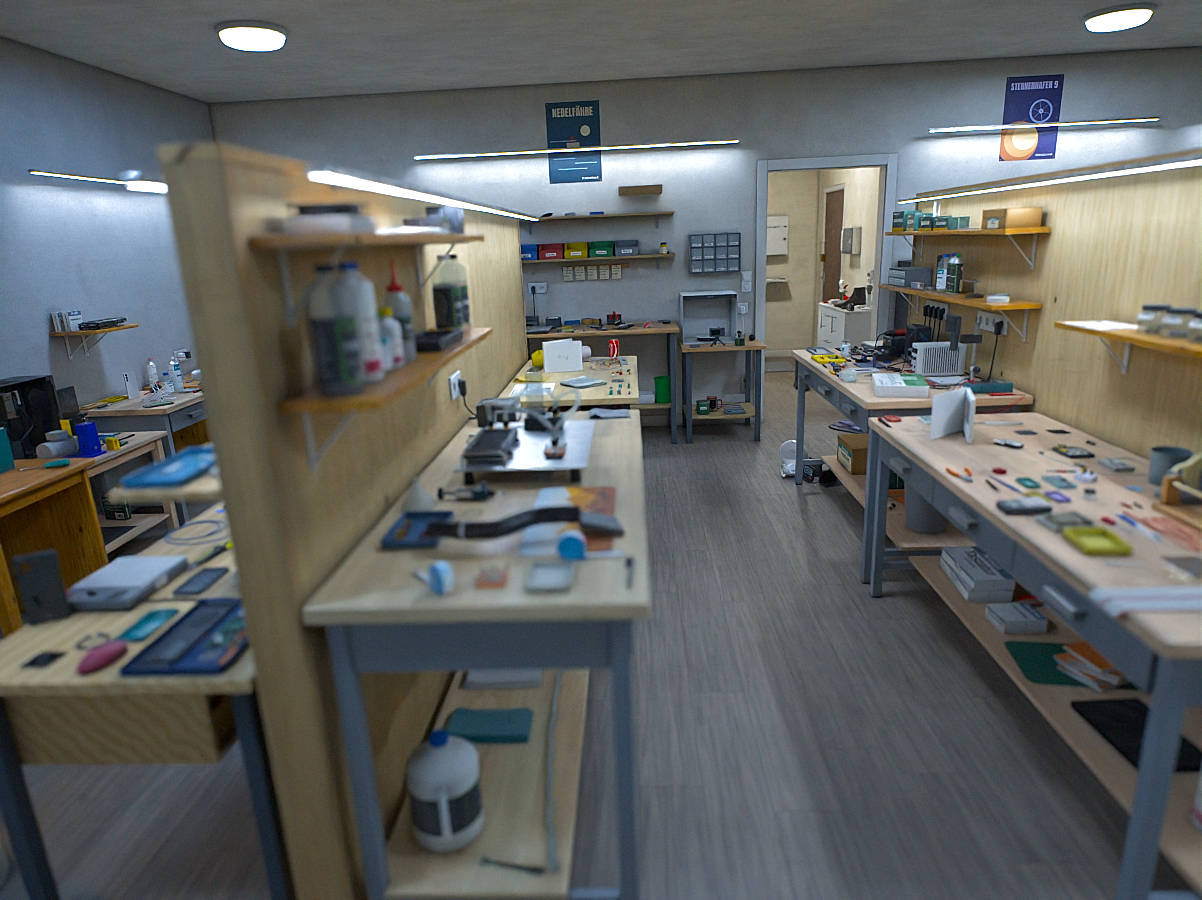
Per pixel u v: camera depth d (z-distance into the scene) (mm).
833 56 5376
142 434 4304
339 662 1541
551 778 2040
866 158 5889
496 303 3756
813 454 5513
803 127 5864
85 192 4621
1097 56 5638
